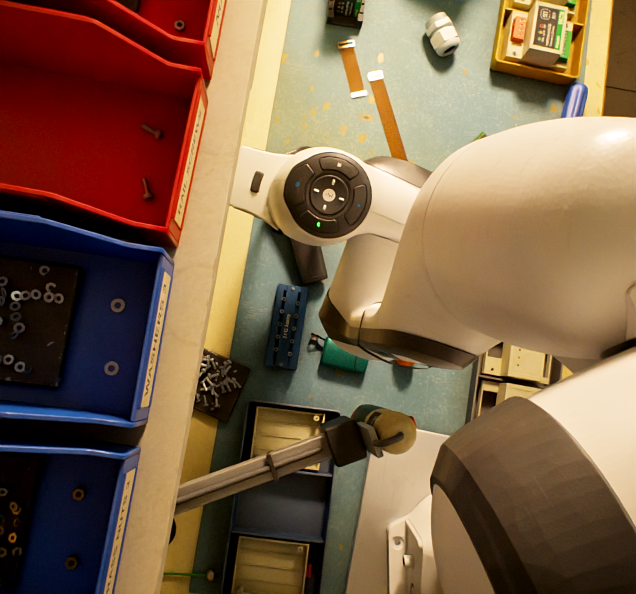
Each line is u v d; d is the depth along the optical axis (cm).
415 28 87.7
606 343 21.6
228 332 80.4
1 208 36.2
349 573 76.0
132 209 38.9
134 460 35.8
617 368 19.1
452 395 80.9
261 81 85.4
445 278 28.0
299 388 79.8
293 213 48.1
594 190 20.1
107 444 36.0
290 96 85.1
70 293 37.3
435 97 86.4
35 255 38.1
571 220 20.3
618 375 18.6
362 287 52.8
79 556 35.9
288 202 48.2
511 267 22.2
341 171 47.2
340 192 47.4
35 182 38.7
